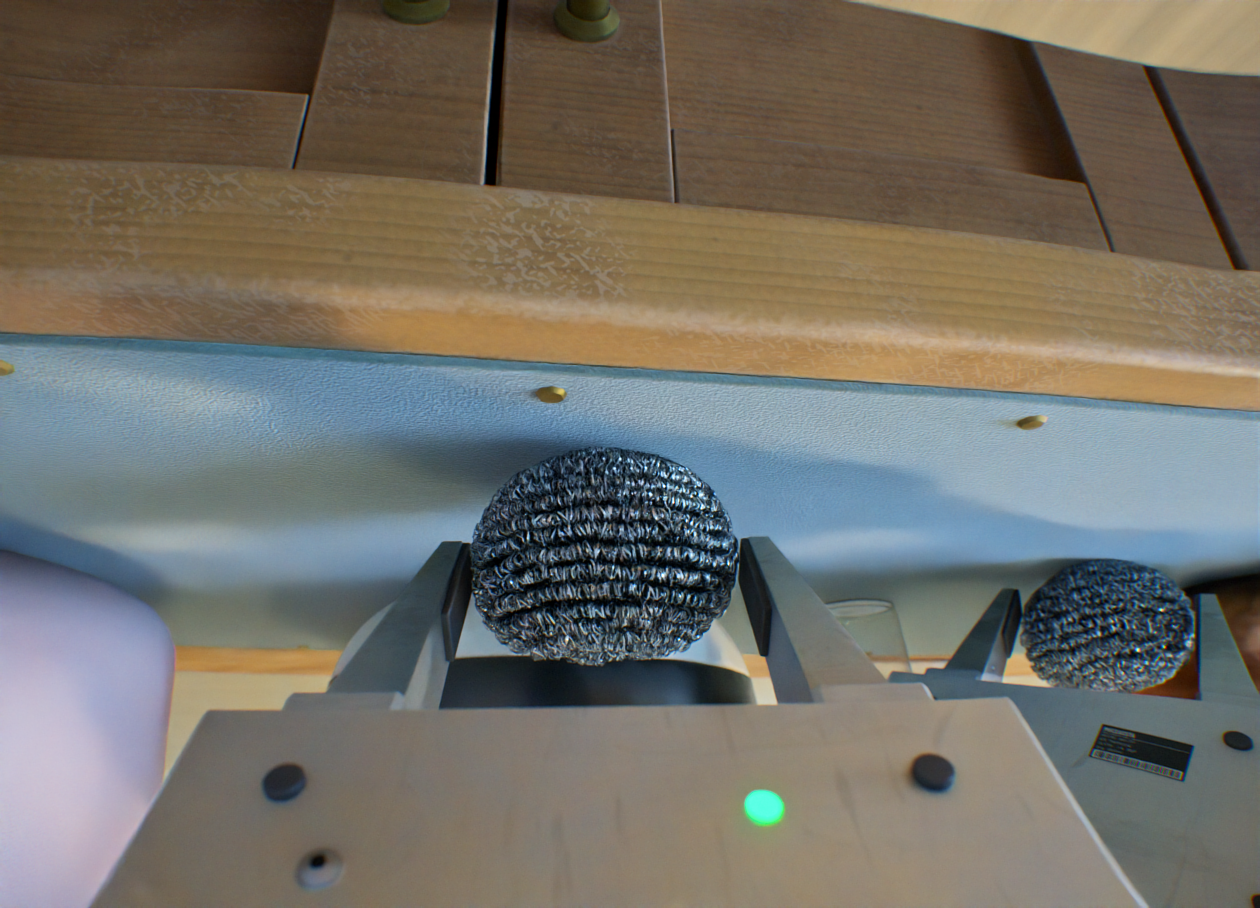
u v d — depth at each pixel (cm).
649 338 17.0
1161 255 24.0
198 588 35.4
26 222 15.0
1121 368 18.4
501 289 16.0
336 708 14.0
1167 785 21.6
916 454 22.3
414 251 16.1
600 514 18.5
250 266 15.4
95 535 28.2
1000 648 32.7
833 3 27.8
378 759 11.5
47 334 16.3
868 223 18.4
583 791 10.9
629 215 17.3
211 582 34.4
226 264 15.3
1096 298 18.5
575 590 18.3
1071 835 9.9
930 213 23.0
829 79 26.0
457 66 22.5
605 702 29.0
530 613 18.7
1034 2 15.7
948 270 18.1
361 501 25.2
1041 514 27.5
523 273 16.3
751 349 17.5
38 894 23.9
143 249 15.2
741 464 22.8
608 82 23.2
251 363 17.1
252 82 22.3
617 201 17.5
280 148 20.4
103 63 21.8
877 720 12.1
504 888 9.5
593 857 9.9
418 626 17.1
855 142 24.9
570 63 23.3
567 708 12.4
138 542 29.0
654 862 9.9
